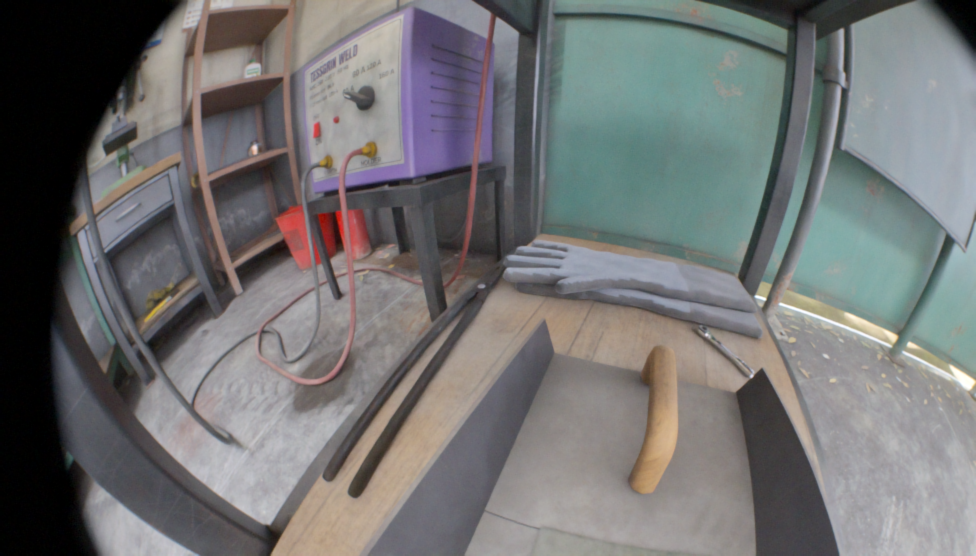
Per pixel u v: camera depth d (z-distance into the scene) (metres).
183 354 0.402
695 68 0.455
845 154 0.416
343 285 0.738
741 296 0.338
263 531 0.103
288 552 0.099
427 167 0.440
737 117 0.503
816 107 0.380
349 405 0.408
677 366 0.273
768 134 0.496
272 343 0.505
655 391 0.174
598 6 0.386
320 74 0.280
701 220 0.717
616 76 0.531
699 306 0.337
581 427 0.210
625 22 0.416
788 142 0.286
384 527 0.087
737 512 0.152
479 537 0.141
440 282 0.556
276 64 0.457
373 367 0.484
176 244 0.439
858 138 0.302
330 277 0.622
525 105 0.377
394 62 0.276
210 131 0.378
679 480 0.176
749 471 0.177
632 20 0.407
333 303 0.656
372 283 0.746
